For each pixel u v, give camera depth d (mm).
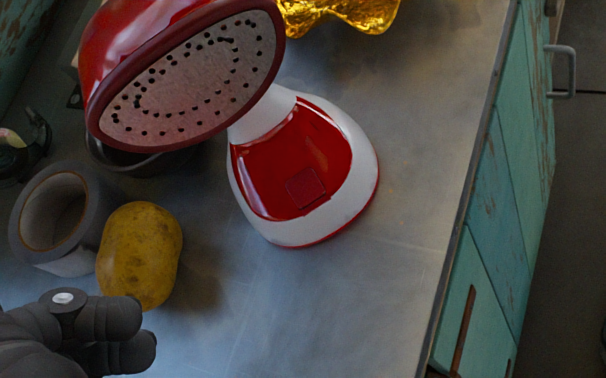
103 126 294
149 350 193
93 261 561
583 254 1198
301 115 475
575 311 1160
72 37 669
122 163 564
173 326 521
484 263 656
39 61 760
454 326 564
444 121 504
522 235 905
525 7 650
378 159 513
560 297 1181
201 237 549
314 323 473
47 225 616
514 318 965
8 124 730
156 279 486
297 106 475
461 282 563
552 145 1087
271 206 472
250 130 463
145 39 281
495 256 711
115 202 580
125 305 181
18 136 654
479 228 601
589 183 1251
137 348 190
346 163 466
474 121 493
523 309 1062
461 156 484
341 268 484
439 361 532
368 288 468
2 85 733
